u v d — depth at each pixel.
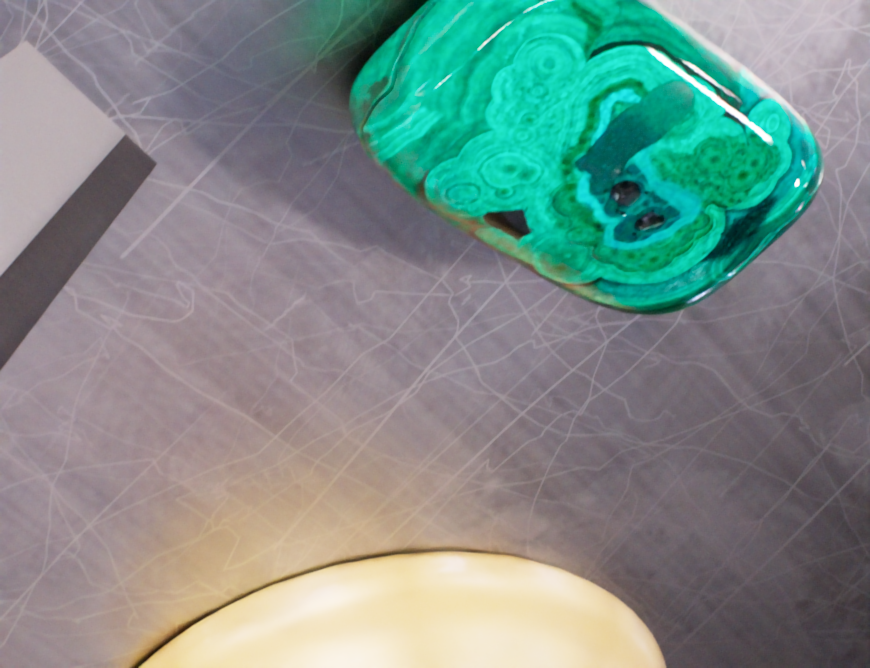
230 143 0.244
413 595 0.280
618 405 0.282
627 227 0.241
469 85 0.226
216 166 0.245
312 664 0.276
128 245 0.247
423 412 0.273
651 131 0.234
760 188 0.244
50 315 0.249
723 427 0.290
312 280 0.257
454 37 0.226
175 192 0.245
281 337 0.260
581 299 0.271
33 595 0.271
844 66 0.263
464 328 0.268
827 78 0.263
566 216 0.238
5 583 0.268
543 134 0.230
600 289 0.247
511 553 0.291
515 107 0.228
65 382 0.255
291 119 0.244
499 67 0.226
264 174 0.247
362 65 0.243
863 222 0.277
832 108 0.266
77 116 0.073
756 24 0.255
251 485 0.271
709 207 0.243
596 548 0.295
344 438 0.272
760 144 0.240
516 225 0.237
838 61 0.262
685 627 0.309
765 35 0.257
